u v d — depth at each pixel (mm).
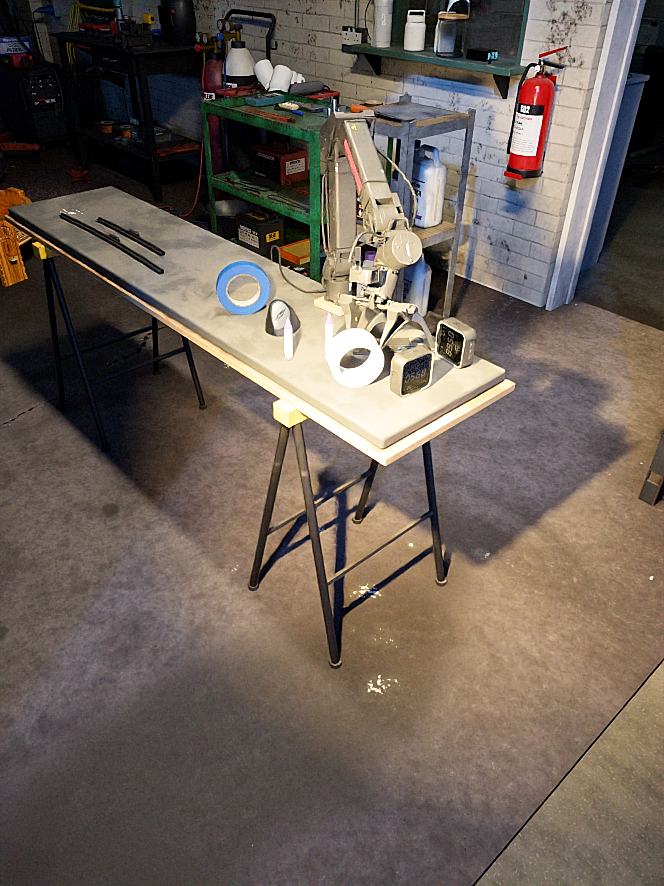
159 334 3152
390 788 1491
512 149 3025
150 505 2215
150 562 2015
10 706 1637
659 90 4734
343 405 1339
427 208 2759
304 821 1434
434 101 3415
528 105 2884
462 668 1737
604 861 1379
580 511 2217
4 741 1567
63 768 1518
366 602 1905
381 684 1698
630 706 1657
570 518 2190
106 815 1439
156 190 4609
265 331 1574
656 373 2925
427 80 3397
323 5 3692
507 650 1783
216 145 4328
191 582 1956
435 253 3795
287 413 1407
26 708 1634
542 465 2407
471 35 5668
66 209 2253
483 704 1657
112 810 1447
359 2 3513
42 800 1462
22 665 1729
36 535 2099
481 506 2231
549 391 2799
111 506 2209
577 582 1973
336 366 1356
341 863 1370
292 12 3875
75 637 1799
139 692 1672
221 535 2109
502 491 2292
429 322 3062
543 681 1710
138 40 4152
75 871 1352
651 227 4396
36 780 1496
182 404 2689
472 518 2184
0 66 5482
